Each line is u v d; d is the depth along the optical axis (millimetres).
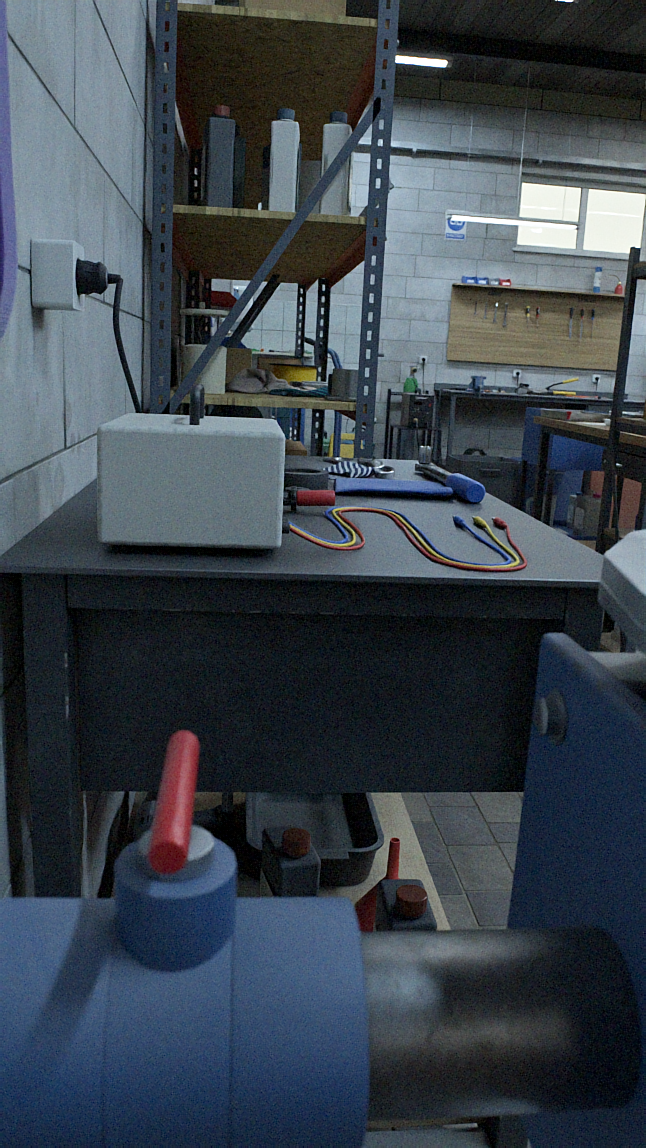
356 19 1776
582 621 844
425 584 822
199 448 790
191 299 3029
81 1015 276
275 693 874
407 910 1060
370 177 1849
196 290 3023
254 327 8273
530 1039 299
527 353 8535
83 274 906
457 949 319
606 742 342
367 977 306
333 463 1656
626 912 319
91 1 1150
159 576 765
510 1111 306
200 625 850
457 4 6207
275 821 1678
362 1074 278
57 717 817
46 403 988
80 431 1199
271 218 1857
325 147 1905
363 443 8305
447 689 891
